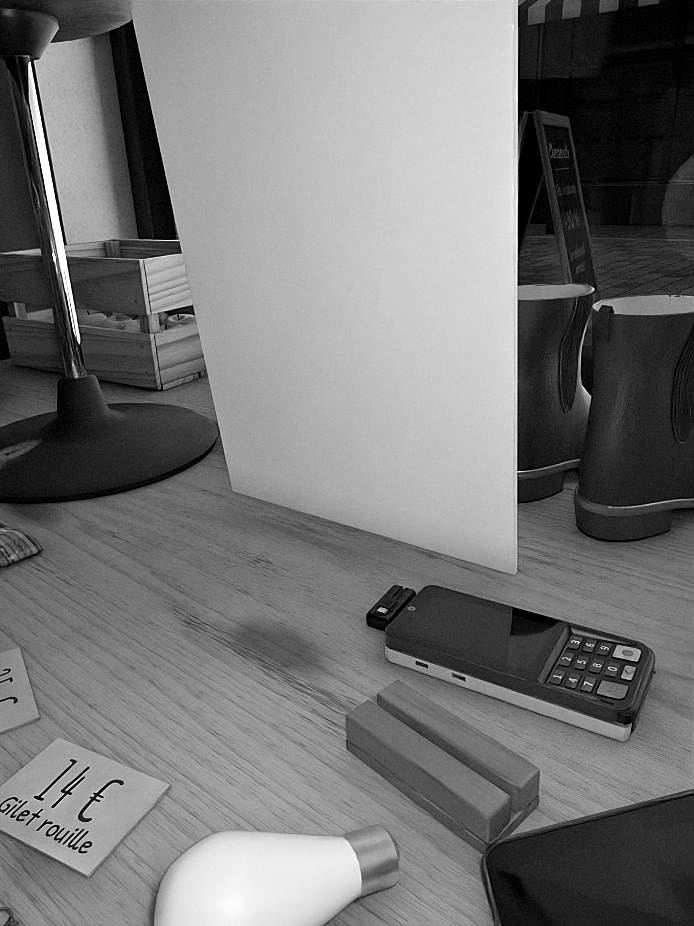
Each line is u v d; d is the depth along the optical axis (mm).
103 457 793
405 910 319
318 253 520
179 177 567
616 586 556
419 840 352
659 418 586
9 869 345
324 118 468
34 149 745
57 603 563
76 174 1401
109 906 326
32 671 485
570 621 515
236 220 552
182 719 437
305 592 564
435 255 465
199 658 492
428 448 540
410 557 609
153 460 795
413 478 562
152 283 1064
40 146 748
